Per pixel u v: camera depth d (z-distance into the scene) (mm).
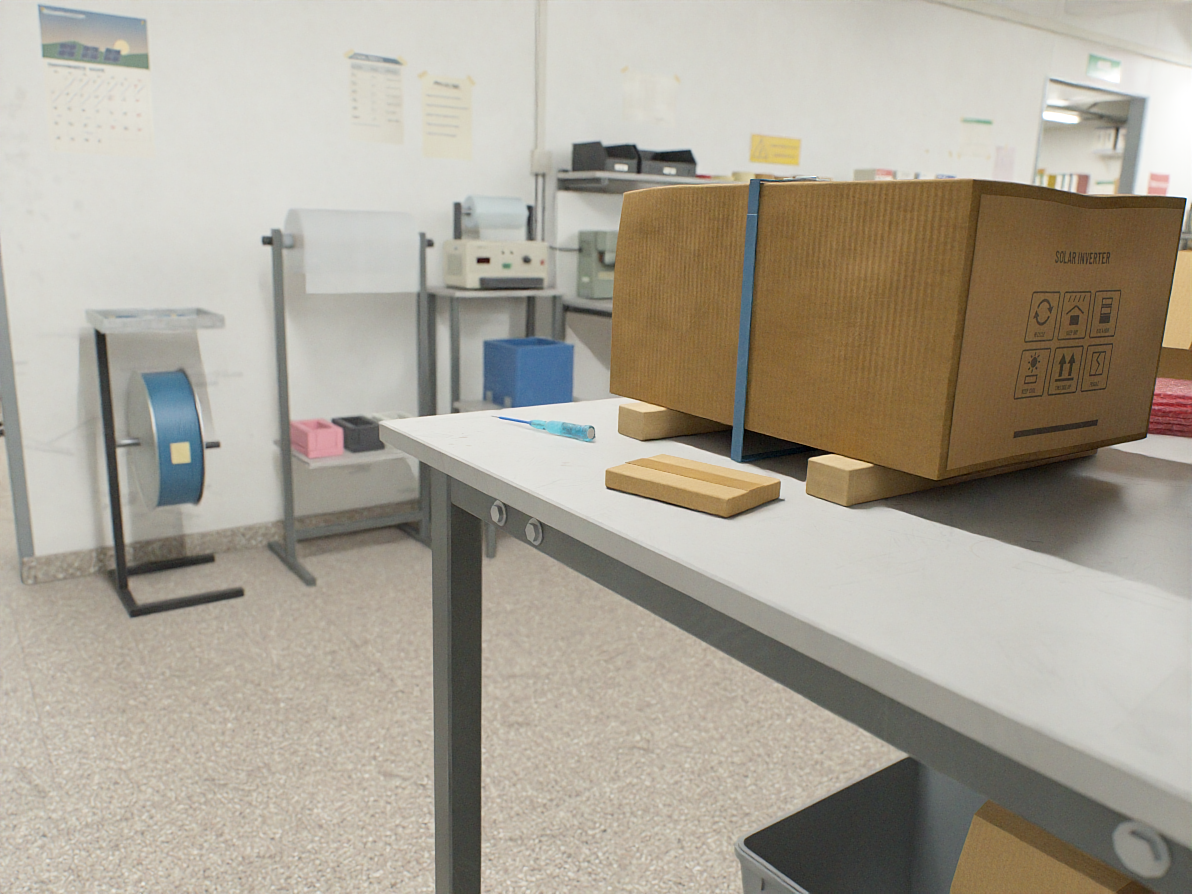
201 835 1881
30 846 1832
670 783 2107
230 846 1851
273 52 3207
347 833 1901
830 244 766
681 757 2212
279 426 3486
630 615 3011
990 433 741
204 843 1857
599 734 2301
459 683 974
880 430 746
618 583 701
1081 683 461
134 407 3027
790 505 746
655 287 955
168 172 3102
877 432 748
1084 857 810
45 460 3072
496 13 3631
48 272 2968
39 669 2538
